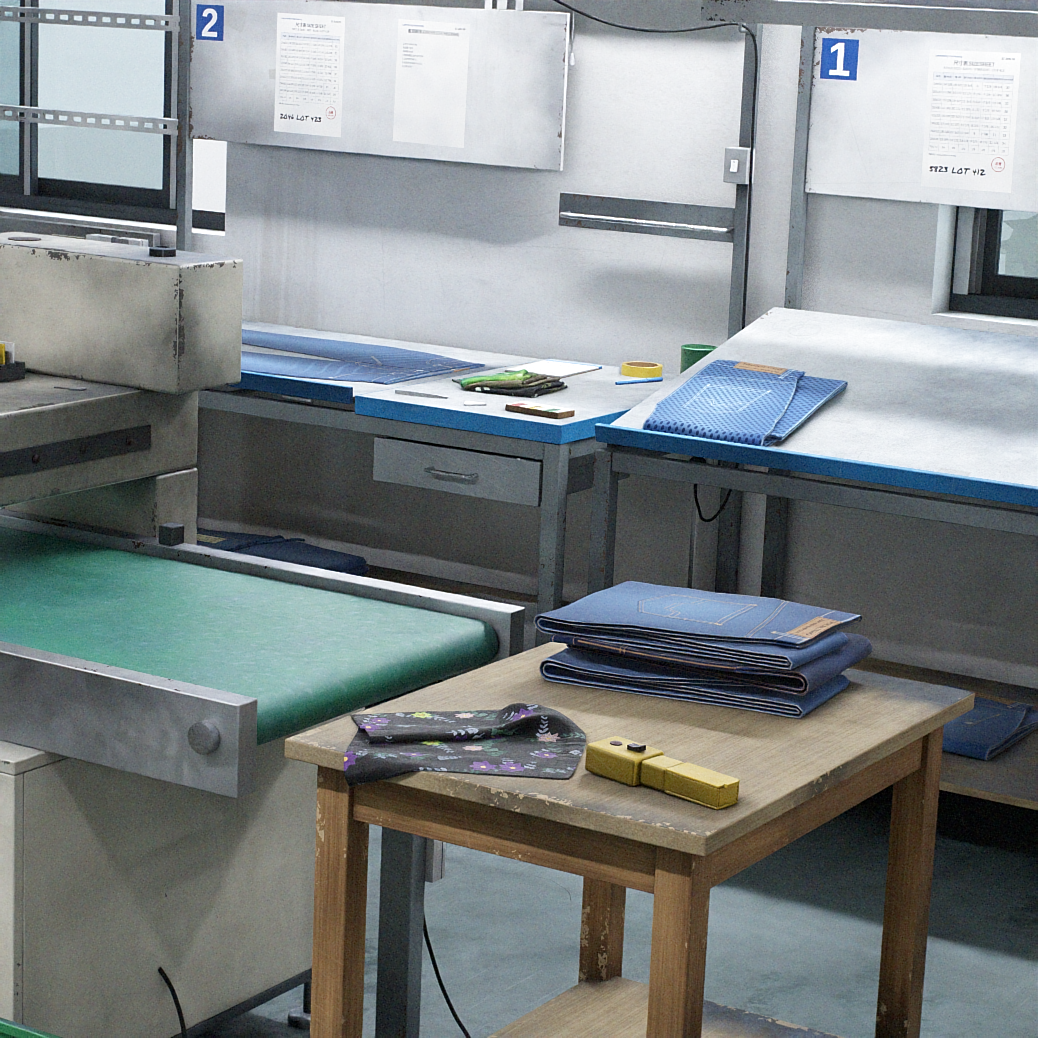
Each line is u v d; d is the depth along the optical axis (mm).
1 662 3560
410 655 3730
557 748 3273
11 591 3967
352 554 6778
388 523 6702
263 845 4011
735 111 6003
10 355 4252
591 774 3179
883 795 5632
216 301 4220
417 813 3228
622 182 6188
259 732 3424
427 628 3852
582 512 6385
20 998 3573
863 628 6027
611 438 5298
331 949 3320
